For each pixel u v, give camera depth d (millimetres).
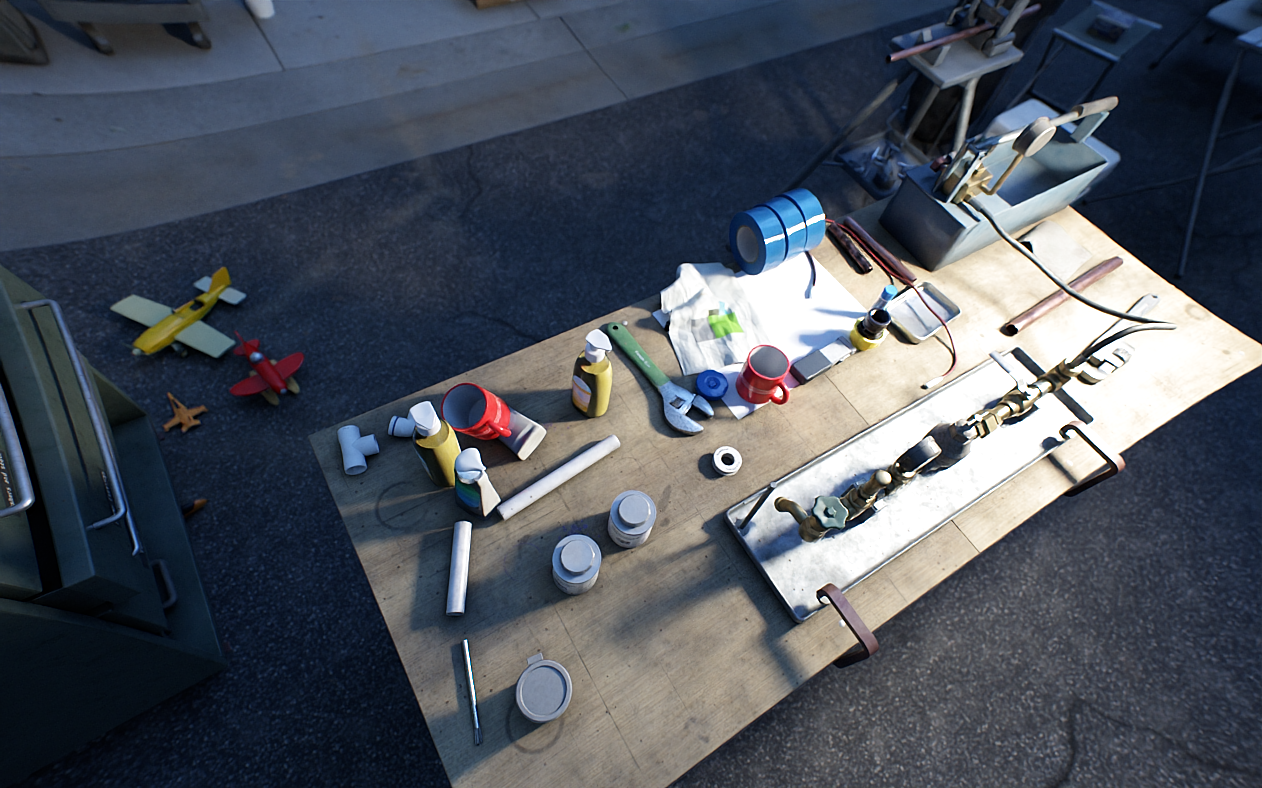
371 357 2191
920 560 1136
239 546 1832
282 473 1952
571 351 1270
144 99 2644
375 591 999
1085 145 1590
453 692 942
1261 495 2347
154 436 1808
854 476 1200
